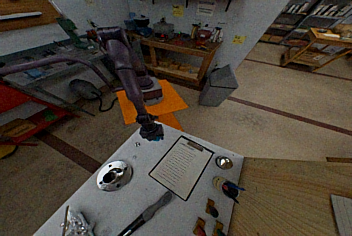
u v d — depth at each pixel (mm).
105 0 1454
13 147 1303
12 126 1180
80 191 437
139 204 416
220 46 1705
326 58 3208
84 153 1316
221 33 1477
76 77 1674
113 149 1355
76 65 1086
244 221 347
